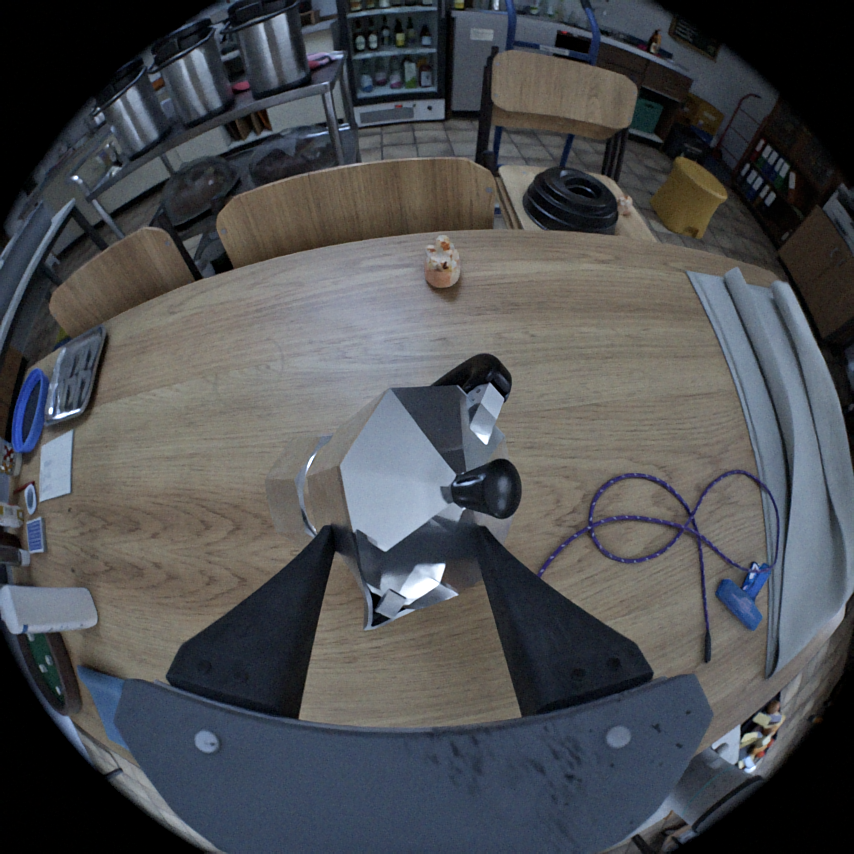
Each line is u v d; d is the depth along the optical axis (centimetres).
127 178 132.5
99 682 21.6
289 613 8.5
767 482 32.8
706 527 32.0
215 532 31.7
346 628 29.5
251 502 32.8
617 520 32.6
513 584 10.5
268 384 36.4
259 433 34.8
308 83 47.8
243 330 38.4
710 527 32.0
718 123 143.6
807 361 34.4
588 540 32.0
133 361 37.6
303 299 39.6
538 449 34.6
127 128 33.4
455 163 39.2
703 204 118.2
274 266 41.3
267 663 6.6
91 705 20.9
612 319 39.3
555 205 63.8
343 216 46.1
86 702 20.7
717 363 38.1
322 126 167.9
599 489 33.5
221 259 106.0
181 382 36.5
